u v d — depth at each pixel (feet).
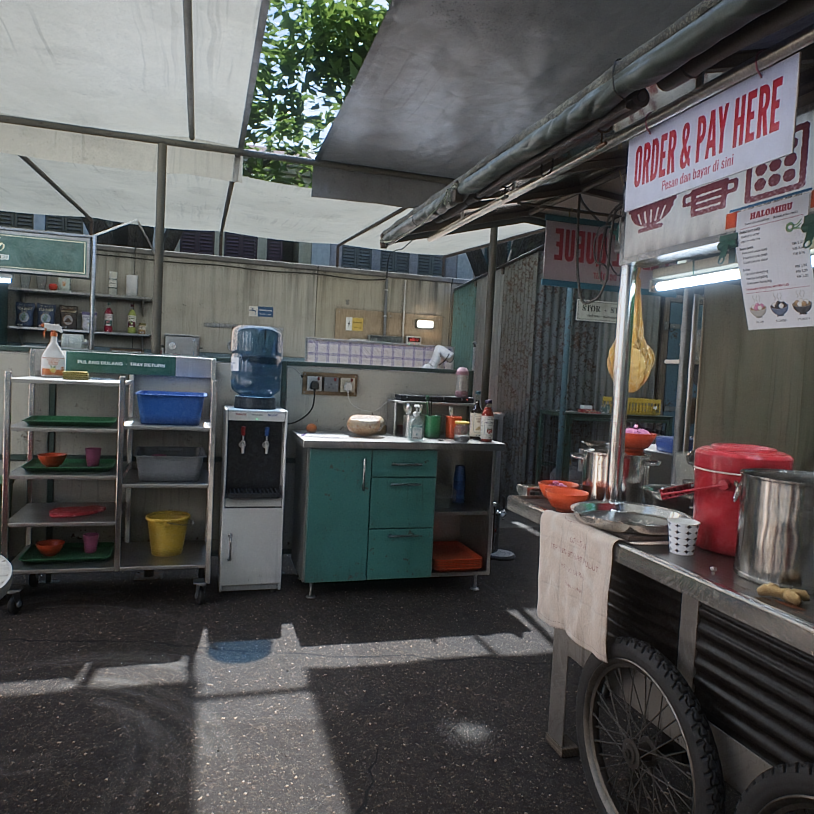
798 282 5.123
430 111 10.439
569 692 8.650
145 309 23.096
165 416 10.793
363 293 25.244
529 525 18.372
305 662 9.128
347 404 13.125
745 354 11.326
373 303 25.379
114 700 7.864
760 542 4.859
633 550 5.590
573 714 8.085
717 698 5.098
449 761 6.971
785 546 4.726
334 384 12.890
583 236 8.233
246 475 11.955
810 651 3.953
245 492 11.931
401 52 8.713
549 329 19.743
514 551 15.539
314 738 7.274
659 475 12.295
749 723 4.829
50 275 15.136
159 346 12.171
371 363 23.400
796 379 11.738
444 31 8.215
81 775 6.427
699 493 5.850
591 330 20.176
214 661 9.017
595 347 20.283
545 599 6.860
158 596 11.394
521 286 20.455
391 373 13.341
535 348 19.711
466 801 6.330
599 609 5.922
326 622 10.603
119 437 10.411
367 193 13.308
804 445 11.983
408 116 10.648
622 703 8.426
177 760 6.747
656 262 6.891
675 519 5.796
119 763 6.648
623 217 7.102
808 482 5.342
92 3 7.981
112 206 19.608
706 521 5.760
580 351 20.145
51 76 9.859
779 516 4.750
